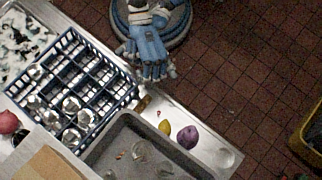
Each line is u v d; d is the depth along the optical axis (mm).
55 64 1665
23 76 1642
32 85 1552
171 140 1450
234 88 2615
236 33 2748
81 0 2782
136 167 1537
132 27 1344
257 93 2611
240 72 2654
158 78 1399
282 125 2547
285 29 2775
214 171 1420
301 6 2843
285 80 2649
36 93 1607
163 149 1562
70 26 1598
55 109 1543
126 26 2468
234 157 1569
